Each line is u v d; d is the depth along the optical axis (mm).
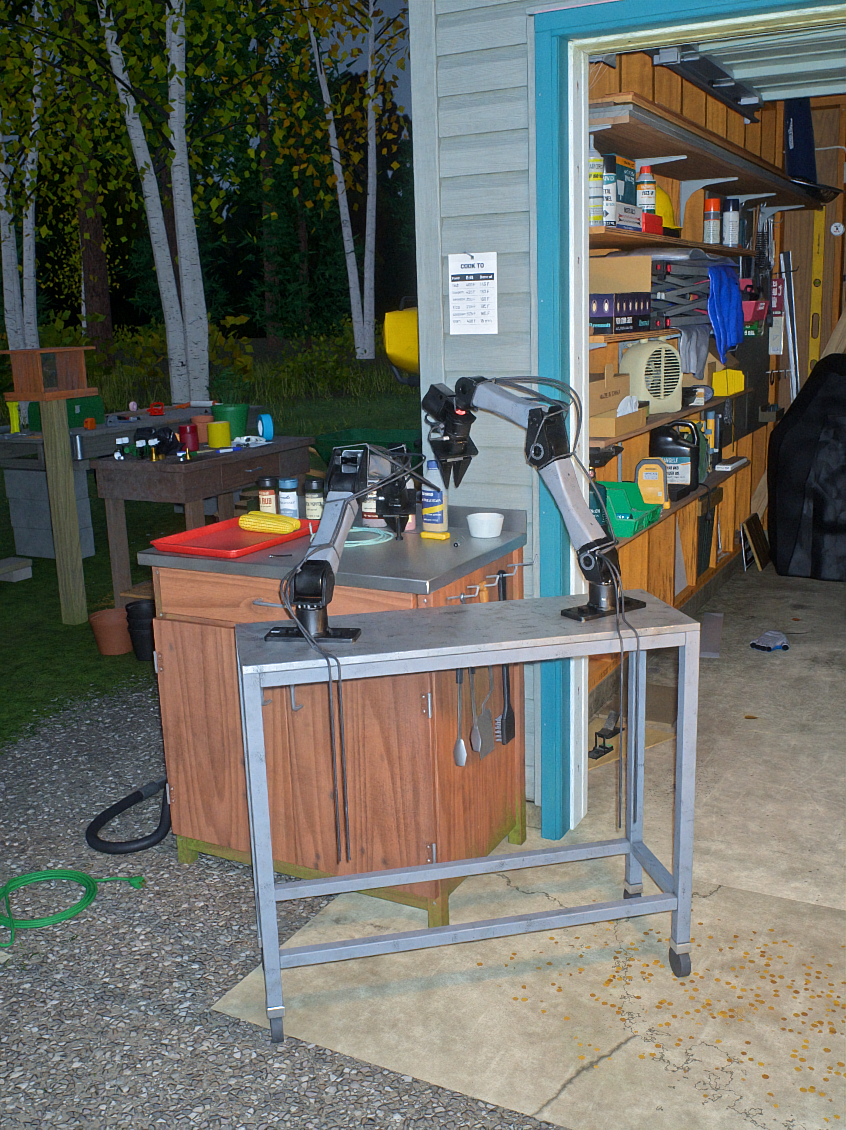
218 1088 2150
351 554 2723
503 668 2764
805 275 6404
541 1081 2142
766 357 6334
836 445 5789
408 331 3671
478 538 2863
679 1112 2043
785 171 6034
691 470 4171
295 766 2760
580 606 2355
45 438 5309
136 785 3580
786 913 2703
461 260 2907
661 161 3777
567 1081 2139
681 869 2392
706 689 4296
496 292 2879
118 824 3305
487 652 2188
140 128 10767
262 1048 2267
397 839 2657
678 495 4007
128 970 2555
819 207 5974
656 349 3757
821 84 4377
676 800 2380
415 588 2456
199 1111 2087
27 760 3808
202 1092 2139
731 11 2458
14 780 3644
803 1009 2329
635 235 3264
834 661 4571
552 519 2913
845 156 6060
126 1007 2415
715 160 3880
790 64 3982
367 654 2137
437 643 2192
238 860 2950
